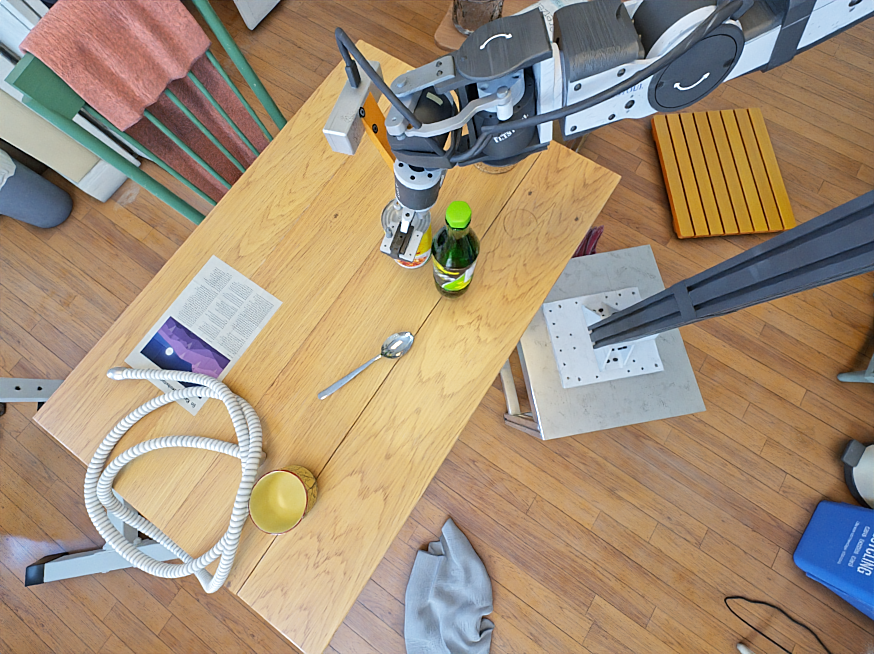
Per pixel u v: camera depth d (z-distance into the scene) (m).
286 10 1.651
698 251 1.334
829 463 1.162
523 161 0.601
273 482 0.488
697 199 1.331
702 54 0.221
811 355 1.239
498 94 0.249
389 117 0.272
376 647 1.088
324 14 1.639
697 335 1.266
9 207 1.276
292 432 0.515
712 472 1.167
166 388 0.535
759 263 0.368
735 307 0.426
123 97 0.609
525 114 0.276
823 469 1.159
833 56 1.505
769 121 1.446
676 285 0.492
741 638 1.065
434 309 0.549
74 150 1.291
